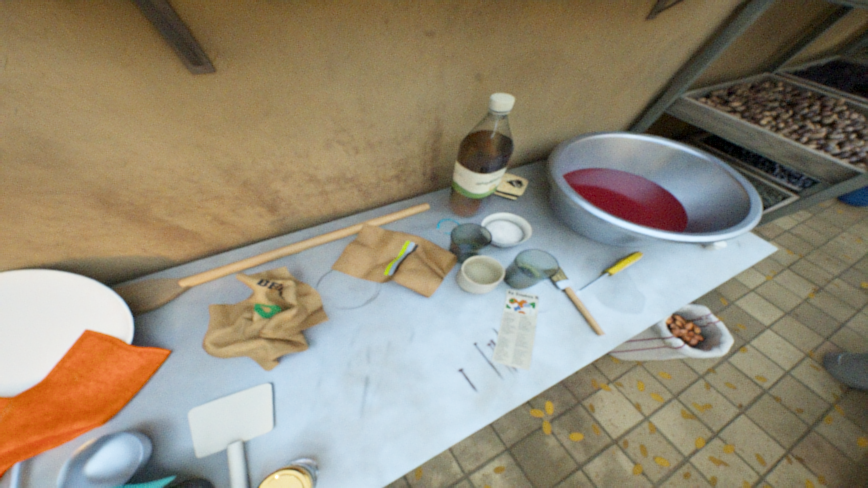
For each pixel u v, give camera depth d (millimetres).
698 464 1014
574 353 461
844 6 695
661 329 937
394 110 426
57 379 392
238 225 506
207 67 278
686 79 668
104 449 351
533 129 636
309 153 430
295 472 311
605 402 1123
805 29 767
